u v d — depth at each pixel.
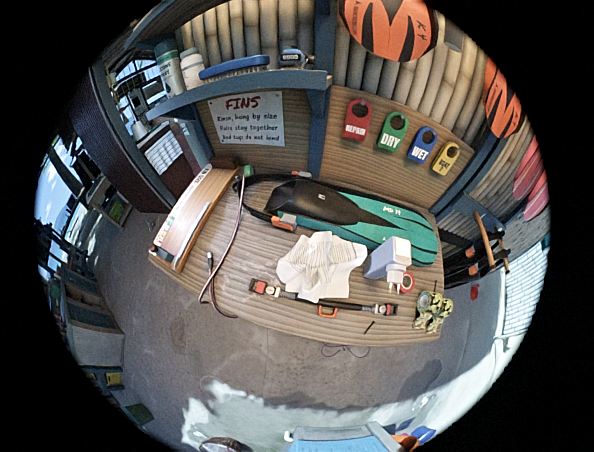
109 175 0.716
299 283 0.311
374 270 0.264
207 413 0.344
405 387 0.444
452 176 0.262
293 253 0.331
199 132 0.397
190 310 0.889
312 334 0.254
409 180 0.357
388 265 0.217
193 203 0.408
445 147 0.203
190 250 0.344
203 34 0.111
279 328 0.262
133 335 0.615
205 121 0.369
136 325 0.692
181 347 0.703
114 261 1.012
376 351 0.718
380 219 0.362
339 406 0.473
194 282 0.307
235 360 0.717
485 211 0.227
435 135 0.198
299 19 0.098
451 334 0.597
